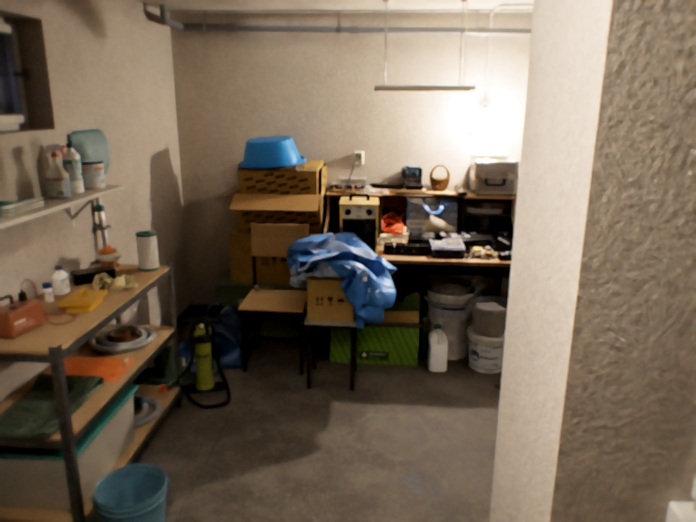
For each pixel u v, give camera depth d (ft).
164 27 13.455
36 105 9.091
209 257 15.288
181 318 15.065
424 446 9.817
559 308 2.616
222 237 15.113
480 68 13.525
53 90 9.084
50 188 8.549
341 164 14.369
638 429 2.528
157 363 11.475
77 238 9.900
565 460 2.595
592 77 2.264
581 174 2.364
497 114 13.772
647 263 2.330
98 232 10.616
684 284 2.341
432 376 12.313
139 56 12.158
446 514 8.206
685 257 2.312
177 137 14.459
